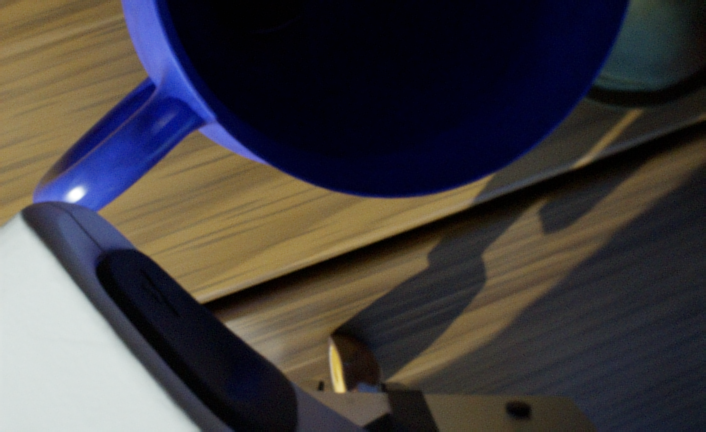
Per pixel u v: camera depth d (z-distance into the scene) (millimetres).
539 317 286
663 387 300
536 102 150
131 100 216
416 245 274
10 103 244
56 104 247
